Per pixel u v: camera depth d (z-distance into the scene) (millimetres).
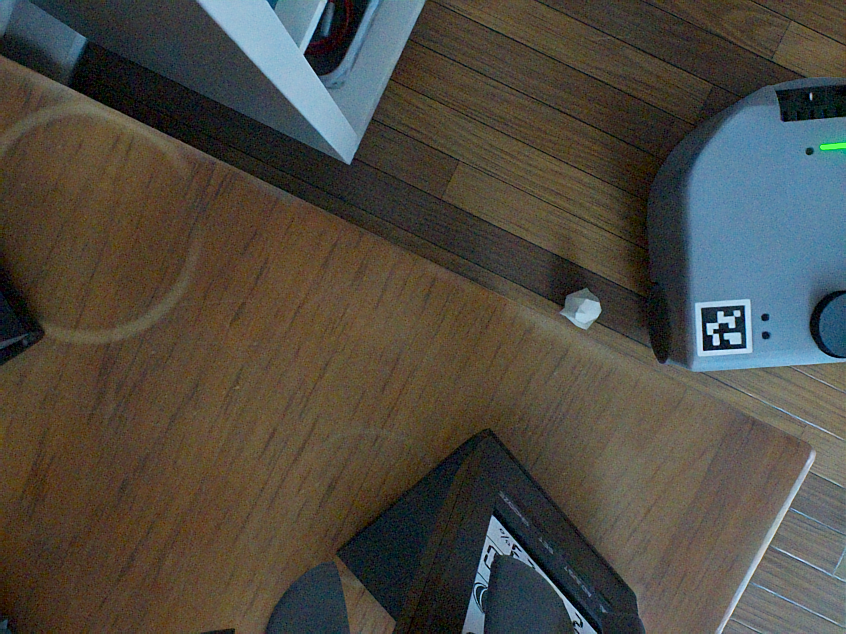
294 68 573
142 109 972
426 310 226
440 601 134
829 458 961
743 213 788
